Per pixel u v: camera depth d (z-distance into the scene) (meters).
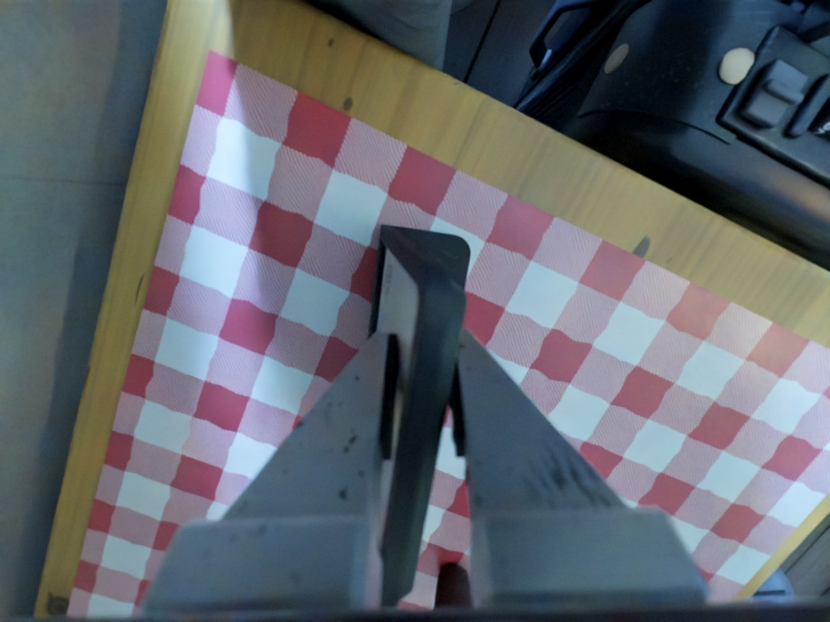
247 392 0.168
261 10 0.128
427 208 0.146
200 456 0.177
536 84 0.445
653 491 0.183
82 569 0.196
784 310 0.158
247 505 0.058
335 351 0.162
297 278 0.153
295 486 0.060
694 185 0.188
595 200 0.146
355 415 0.073
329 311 0.157
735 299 0.157
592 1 0.291
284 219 0.147
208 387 0.167
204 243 0.149
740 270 0.154
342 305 0.156
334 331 0.160
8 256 0.159
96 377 0.166
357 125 0.137
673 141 0.179
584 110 0.213
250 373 0.165
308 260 0.151
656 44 0.181
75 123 0.163
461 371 0.082
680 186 0.191
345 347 0.162
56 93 0.151
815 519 0.189
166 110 0.137
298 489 0.060
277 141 0.139
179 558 0.050
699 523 0.189
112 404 0.170
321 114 0.136
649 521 0.052
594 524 0.052
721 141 0.176
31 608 0.289
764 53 0.161
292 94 0.134
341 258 0.151
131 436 0.174
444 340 0.065
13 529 0.233
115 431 0.173
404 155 0.140
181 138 0.139
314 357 0.163
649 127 0.182
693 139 0.177
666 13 0.180
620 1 0.253
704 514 0.187
